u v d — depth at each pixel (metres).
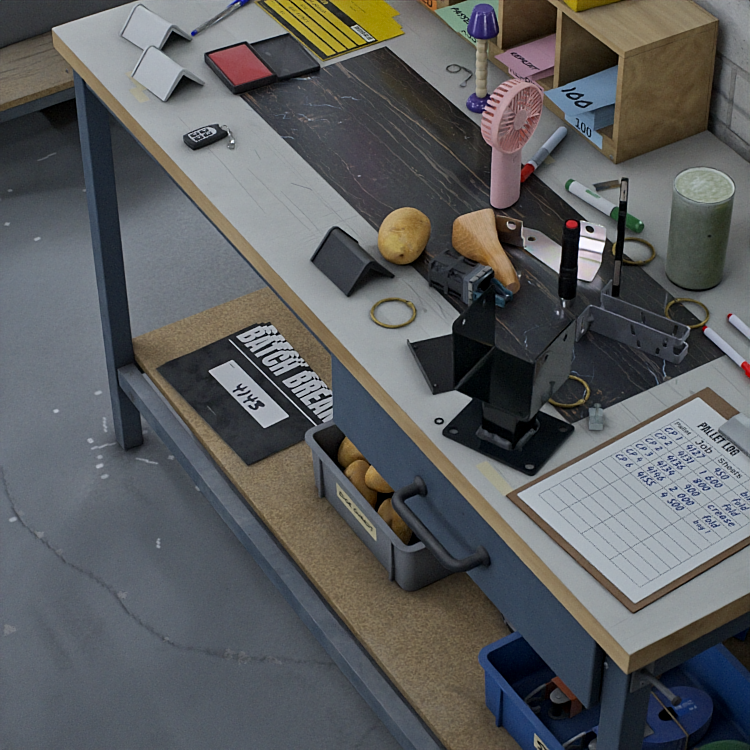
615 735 2.292
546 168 2.815
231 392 3.447
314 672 3.265
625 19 2.759
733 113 2.860
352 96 2.951
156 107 2.935
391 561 3.084
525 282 2.622
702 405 2.437
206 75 2.998
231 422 3.391
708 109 2.861
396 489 2.559
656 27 2.744
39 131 4.431
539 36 3.009
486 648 2.874
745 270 2.642
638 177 2.799
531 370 2.375
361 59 3.027
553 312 2.576
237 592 3.398
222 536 3.497
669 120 2.829
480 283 2.601
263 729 3.175
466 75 2.994
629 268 2.644
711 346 2.525
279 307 3.623
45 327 3.923
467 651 3.014
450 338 2.537
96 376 3.813
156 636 3.323
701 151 2.847
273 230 2.710
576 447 2.390
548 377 2.299
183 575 3.427
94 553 3.466
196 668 3.271
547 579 2.257
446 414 2.434
